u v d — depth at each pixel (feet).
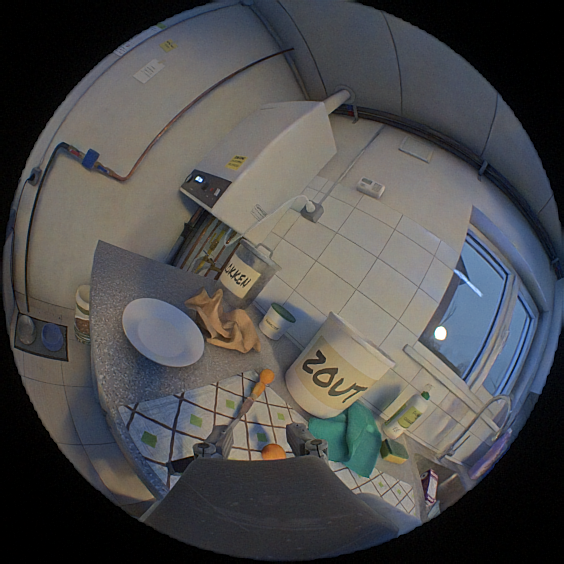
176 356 0.703
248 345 1.222
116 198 1.823
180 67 0.939
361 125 2.549
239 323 1.409
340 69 1.683
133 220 2.321
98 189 1.438
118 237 2.217
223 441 0.200
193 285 1.603
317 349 1.118
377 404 1.558
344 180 2.419
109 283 0.690
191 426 0.445
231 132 2.222
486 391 0.923
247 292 1.859
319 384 0.984
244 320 1.410
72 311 1.688
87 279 1.914
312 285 2.261
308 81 2.443
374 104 2.199
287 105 1.871
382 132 2.323
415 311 1.665
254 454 0.476
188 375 0.685
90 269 1.917
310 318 2.170
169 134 1.869
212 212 1.754
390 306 1.811
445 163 1.708
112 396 0.292
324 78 2.149
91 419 0.749
